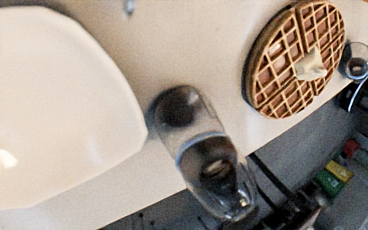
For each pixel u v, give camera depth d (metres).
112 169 0.109
